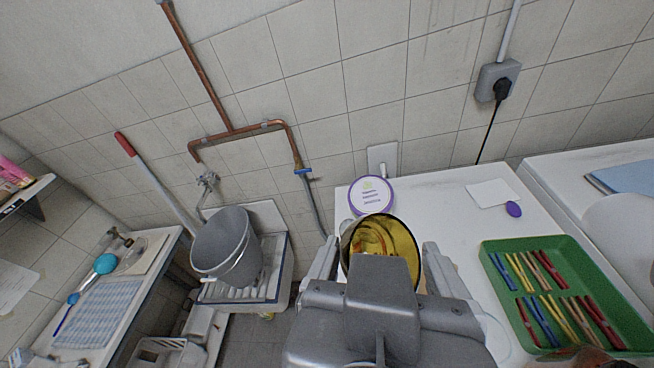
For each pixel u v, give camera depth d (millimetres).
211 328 1399
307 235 1181
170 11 527
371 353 81
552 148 712
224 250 1049
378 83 620
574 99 606
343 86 634
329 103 672
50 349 831
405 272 93
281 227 1128
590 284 387
